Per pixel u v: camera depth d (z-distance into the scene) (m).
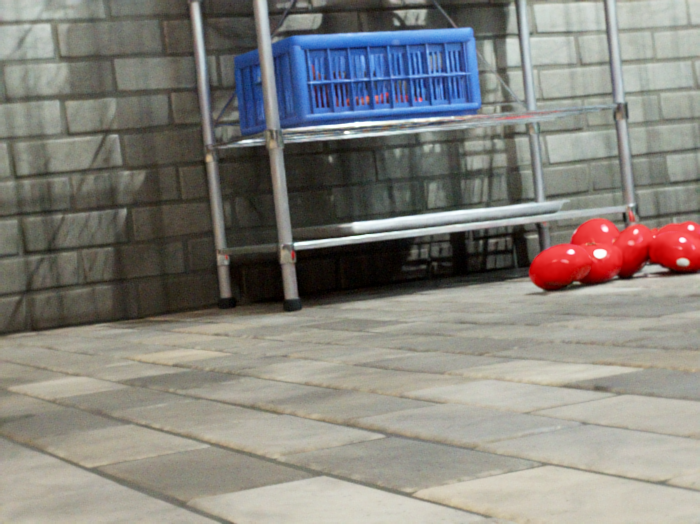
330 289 3.197
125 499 0.961
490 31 3.379
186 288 3.053
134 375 1.811
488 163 3.373
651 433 1.004
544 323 1.924
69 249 2.949
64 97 2.949
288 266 2.715
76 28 2.958
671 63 3.606
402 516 0.821
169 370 1.828
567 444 0.993
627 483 0.844
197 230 3.065
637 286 2.416
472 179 3.354
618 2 3.542
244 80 2.975
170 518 0.885
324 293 3.233
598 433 1.024
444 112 2.901
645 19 3.573
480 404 1.232
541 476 0.891
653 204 3.573
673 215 3.603
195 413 1.374
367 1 3.244
